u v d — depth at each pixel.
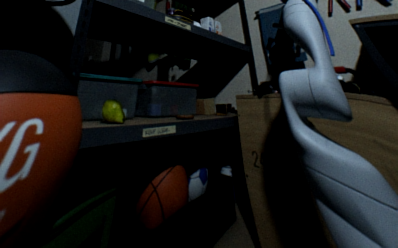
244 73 1.463
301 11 0.529
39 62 0.260
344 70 0.971
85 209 0.603
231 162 1.208
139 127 0.656
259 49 1.442
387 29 0.819
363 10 1.110
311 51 0.449
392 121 0.672
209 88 1.622
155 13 0.870
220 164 1.174
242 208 1.039
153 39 1.252
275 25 0.925
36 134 0.201
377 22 0.742
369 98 0.697
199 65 1.668
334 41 1.149
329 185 0.348
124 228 0.750
